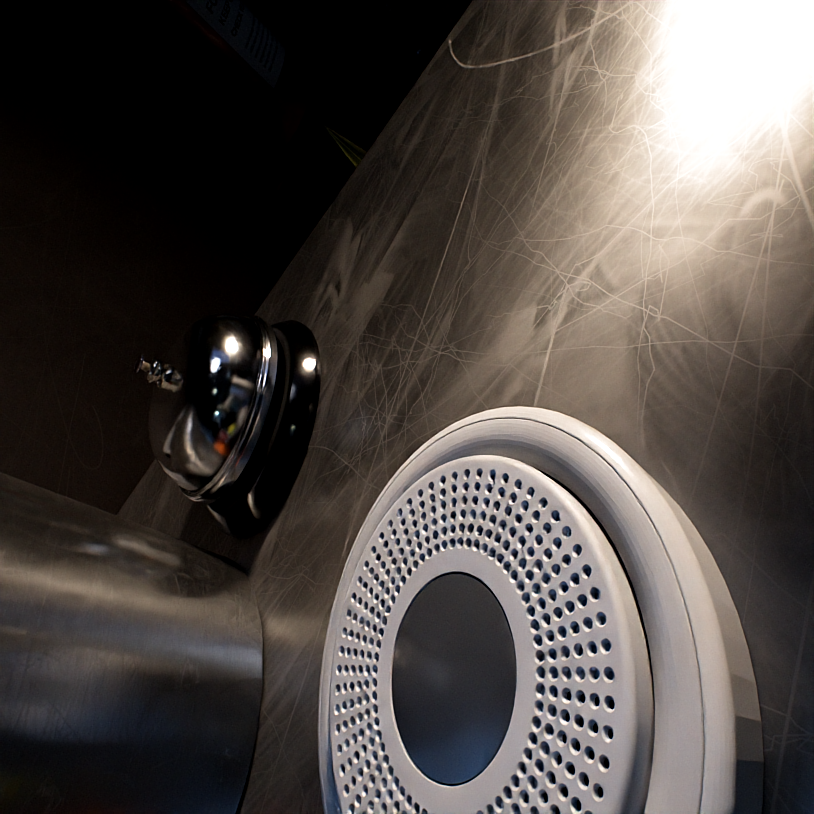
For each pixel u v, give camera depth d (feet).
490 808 0.311
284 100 2.903
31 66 2.075
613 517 0.327
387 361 0.647
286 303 0.885
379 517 0.470
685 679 0.274
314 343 0.765
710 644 0.275
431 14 3.554
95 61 2.485
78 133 2.060
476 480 0.388
